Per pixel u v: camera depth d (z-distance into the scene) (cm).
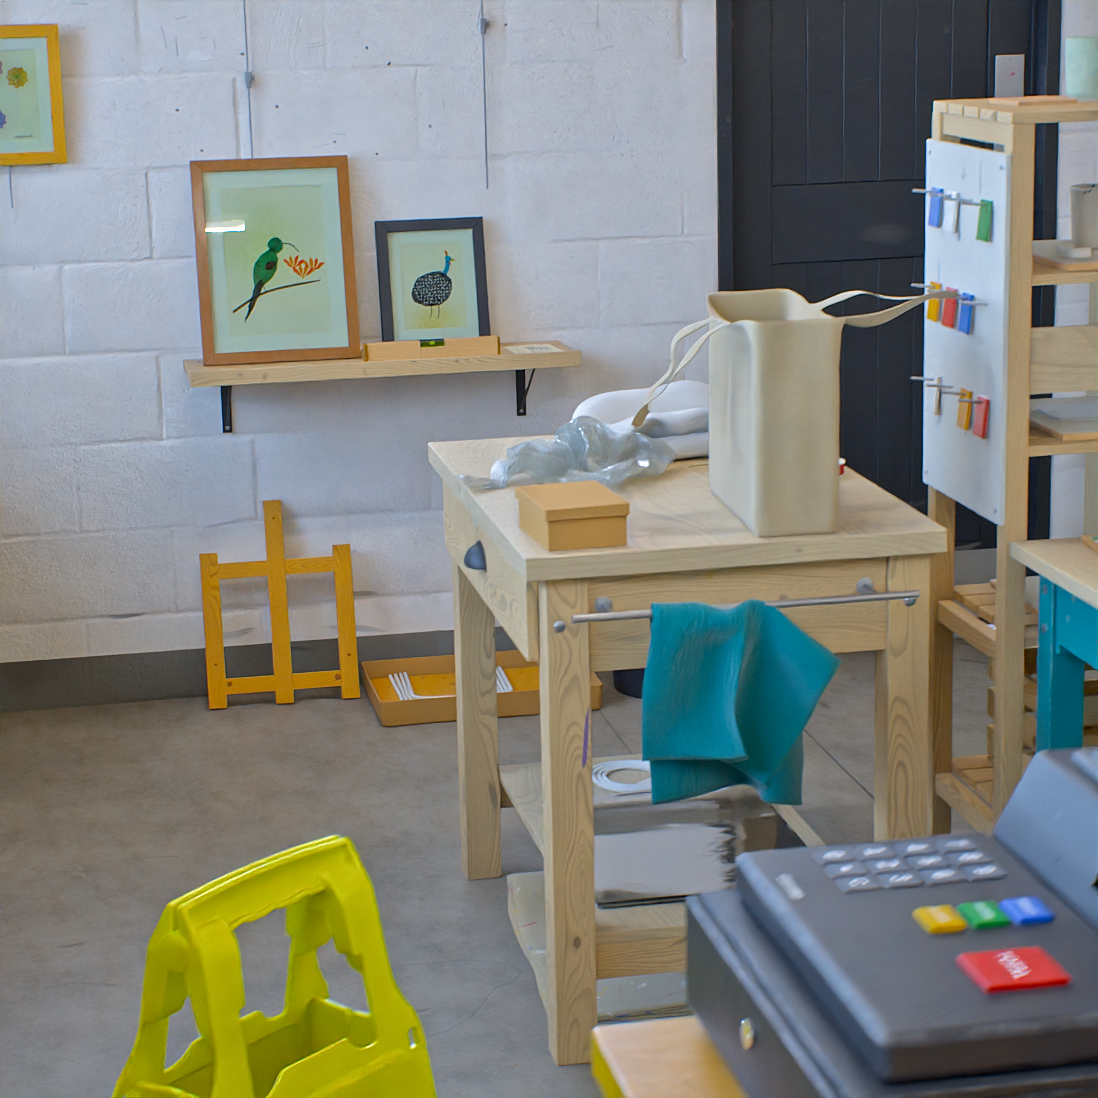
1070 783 167.4
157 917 457.2
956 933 156.0
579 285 588.2
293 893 205.3
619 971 393.2
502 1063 394.1
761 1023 154.6
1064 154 604.1
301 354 566.6
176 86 561.0
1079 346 390.3
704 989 168.4
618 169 584.0
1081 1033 143.8
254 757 546.4
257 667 593.0
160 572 583.9
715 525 389.7
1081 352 390.6
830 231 604.7
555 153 580.6
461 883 470.0
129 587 583.3
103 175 562.1
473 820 469.0
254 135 566.8
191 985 196.2
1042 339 388.9
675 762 380.1
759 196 599.4
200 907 197.6
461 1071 391.7
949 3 599.1
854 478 421.1
